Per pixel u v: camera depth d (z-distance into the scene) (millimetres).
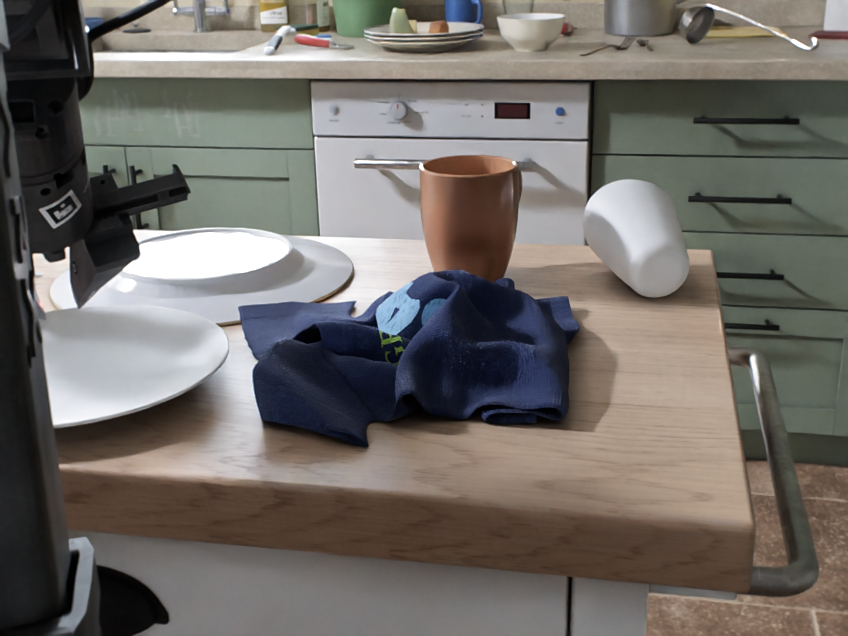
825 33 2360
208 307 877
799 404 2345
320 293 915
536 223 2295
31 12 433
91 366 766
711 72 2077
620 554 586
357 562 650
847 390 2304
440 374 712
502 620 643
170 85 2372
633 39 2290
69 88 525
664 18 2478
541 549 595
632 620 626
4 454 245
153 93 2386
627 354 783
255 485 619
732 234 2238
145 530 646
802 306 2261
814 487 2339
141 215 2497
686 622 1907
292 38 2492
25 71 498
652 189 935
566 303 861
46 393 279
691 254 1007
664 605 1955
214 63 2271
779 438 808
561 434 665
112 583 685
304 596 666
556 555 595
